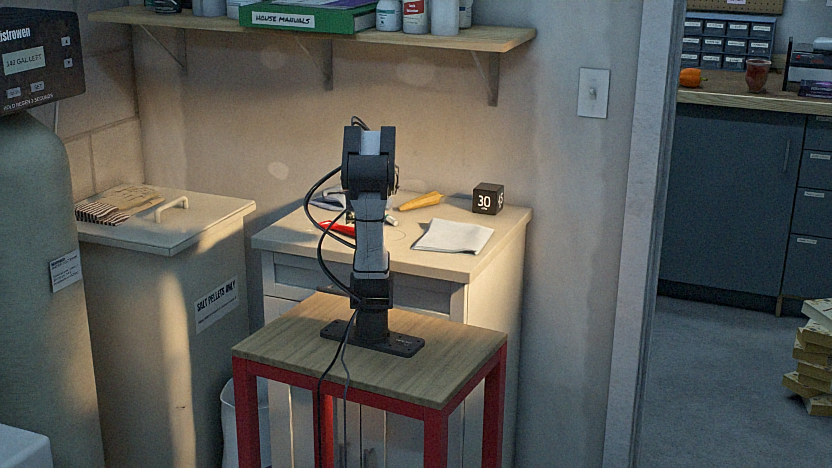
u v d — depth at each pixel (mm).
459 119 2448
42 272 2093
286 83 2607
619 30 2227
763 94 3740
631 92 2261
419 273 2092
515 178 2441
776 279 3925
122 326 2474
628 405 2501
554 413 2614
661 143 2271
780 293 3959
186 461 2563
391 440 2293
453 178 2507
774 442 3109
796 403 3341
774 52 4249
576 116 2330
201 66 2693
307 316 1991
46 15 1996
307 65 2565
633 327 2427
